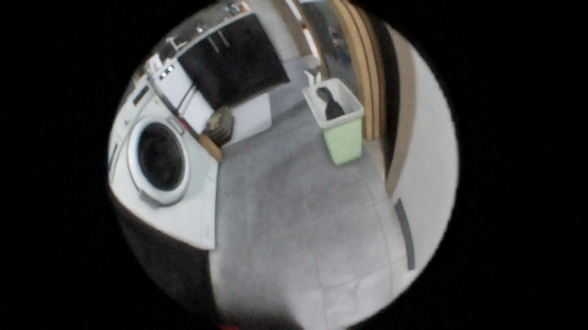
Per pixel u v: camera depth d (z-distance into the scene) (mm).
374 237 584
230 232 847
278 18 1299
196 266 633
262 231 792
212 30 888
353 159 819
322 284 551
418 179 353
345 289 498
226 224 884
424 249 284
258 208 872
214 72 1253
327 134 655
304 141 1006
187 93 1170
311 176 864
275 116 1240
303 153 961
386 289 400
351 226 654
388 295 364
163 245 504
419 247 334
